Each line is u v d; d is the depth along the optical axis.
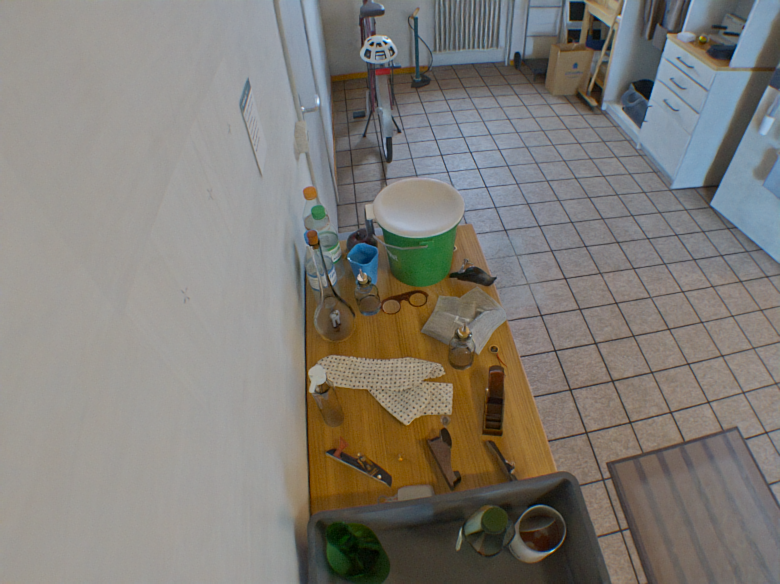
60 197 0.239
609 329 2.080
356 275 1.091
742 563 1.358
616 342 2.030
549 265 2.365
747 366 1.887
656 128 2.779
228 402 0.490
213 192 0.534
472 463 0.831
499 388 0.875
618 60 3.143
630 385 1.881
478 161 3.009
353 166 3.036
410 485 0.810
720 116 2.365
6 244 0.192
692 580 1.344
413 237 0.961
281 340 0.806
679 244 2.428
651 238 2.469
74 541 0.205
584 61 3.421
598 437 1.740
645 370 1.922
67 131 0.249
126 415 0.283
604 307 2.166
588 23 3.463
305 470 0.822
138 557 0.258
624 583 1.371
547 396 1.878
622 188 2.775
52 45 0.235
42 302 0.215
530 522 0.686
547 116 3.397
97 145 0.284
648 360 1.955
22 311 0.199
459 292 1.105
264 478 0.568
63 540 0.197
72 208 0.251
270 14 1.054
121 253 0.307
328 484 0.816
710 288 2.205
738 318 2.068
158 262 0.368
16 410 0.185
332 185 2.630
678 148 2.593
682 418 1.756
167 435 0.336
